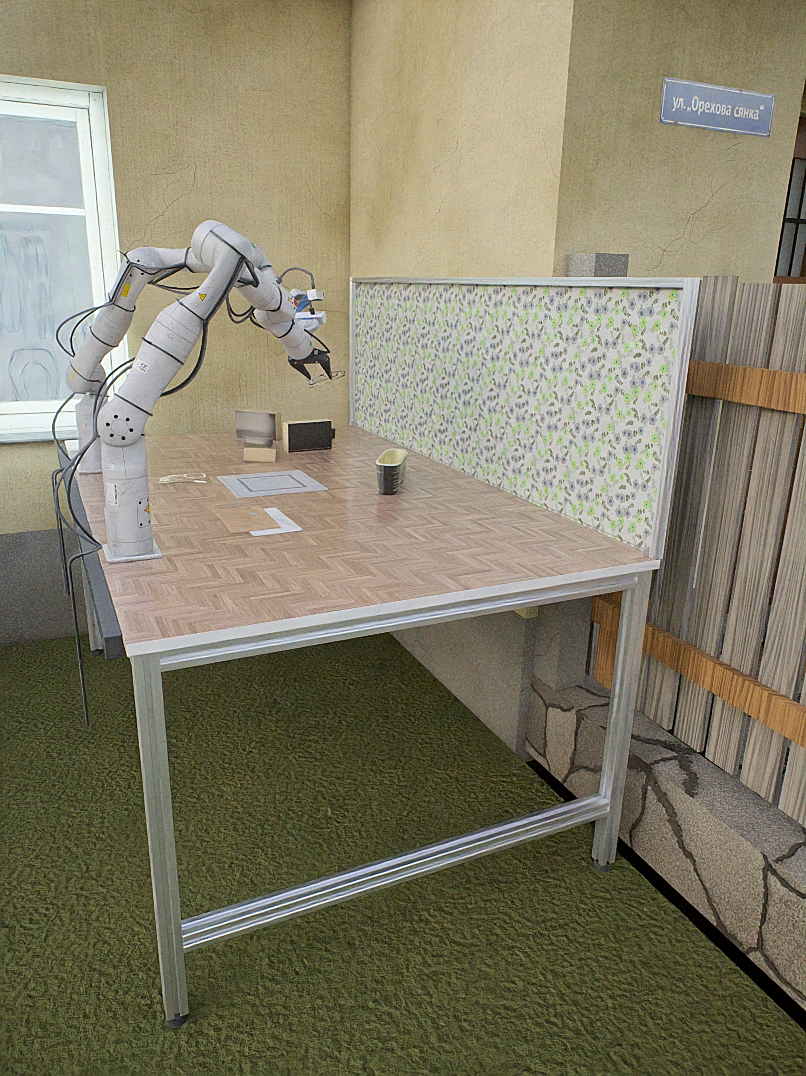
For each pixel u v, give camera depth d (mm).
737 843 1795
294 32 3037
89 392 2459
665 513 1761
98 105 2927
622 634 1868
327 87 3146
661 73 2081
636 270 2230
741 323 1792
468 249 2495
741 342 1798
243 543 1838
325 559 1744
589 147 2055
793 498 1719
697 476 1964
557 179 2053
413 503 2208
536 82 2087
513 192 2238
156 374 1604
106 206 3034
